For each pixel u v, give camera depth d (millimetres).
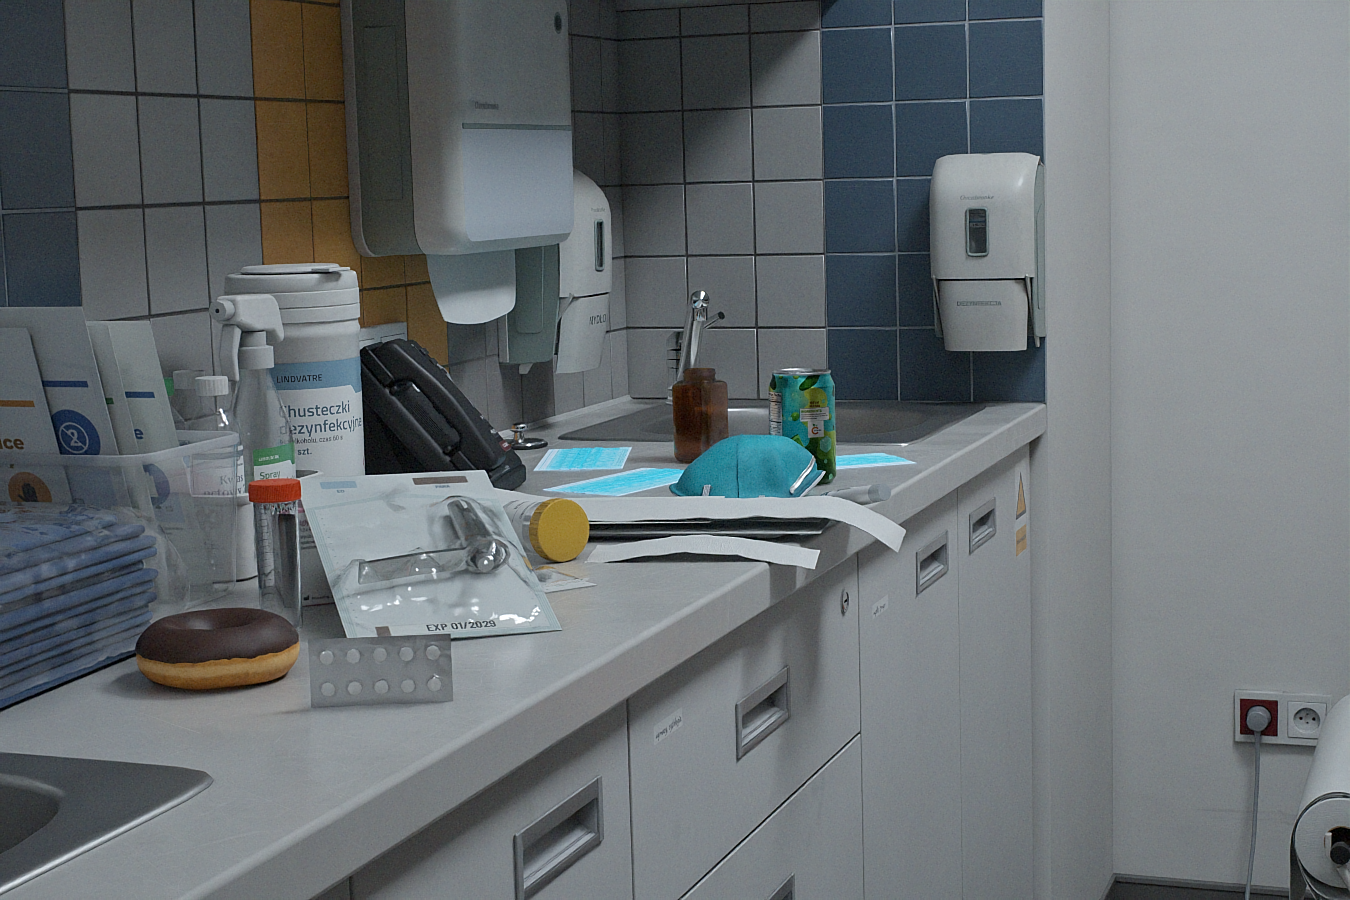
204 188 2048
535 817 1383
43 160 1819
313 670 1317
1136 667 3401
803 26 2914
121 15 1918
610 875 1505
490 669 1408
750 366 3002
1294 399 3266
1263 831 3365
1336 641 3290
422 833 1236
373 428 2091
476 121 2296
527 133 2418
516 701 1321
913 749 2305
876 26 2881
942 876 2440
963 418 2703
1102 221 3258
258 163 2138
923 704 2343
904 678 2264
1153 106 3283
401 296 2422
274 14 2159
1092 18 3146
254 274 1959
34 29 1805
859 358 2946
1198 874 3409
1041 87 2815
